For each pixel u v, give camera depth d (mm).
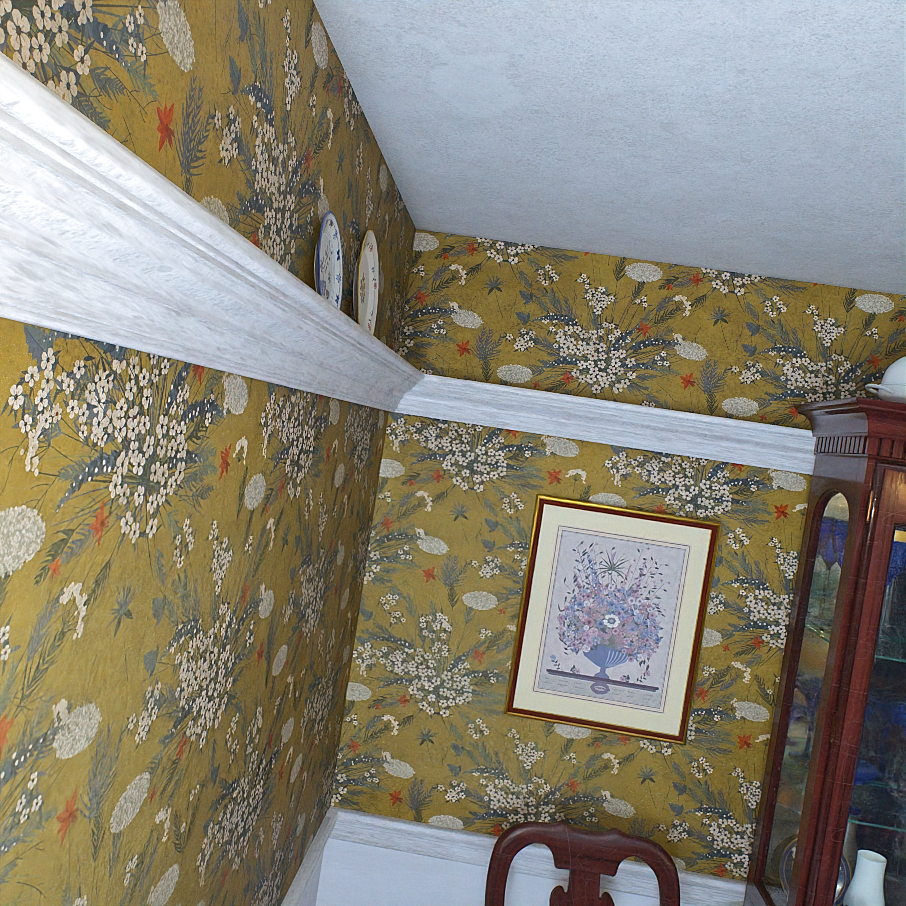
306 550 1474
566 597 2142
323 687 1845
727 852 2141
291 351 1058
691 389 2131
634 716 2138
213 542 983
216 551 999
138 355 720
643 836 2155
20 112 383
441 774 2188
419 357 2177
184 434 847
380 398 1862
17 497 573
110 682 763
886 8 878
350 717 2203
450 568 2179
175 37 699
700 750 2142
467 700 2181
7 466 556
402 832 2181
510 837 1941
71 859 739
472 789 2184
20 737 623
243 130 881
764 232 1740
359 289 1530
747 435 2063
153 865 947
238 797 1270
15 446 561
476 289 2165
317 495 1495
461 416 2149
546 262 2151
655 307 2134
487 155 1523
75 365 621
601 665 2141
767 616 2126
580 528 2135
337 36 1135
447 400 2137
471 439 2171
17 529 578
